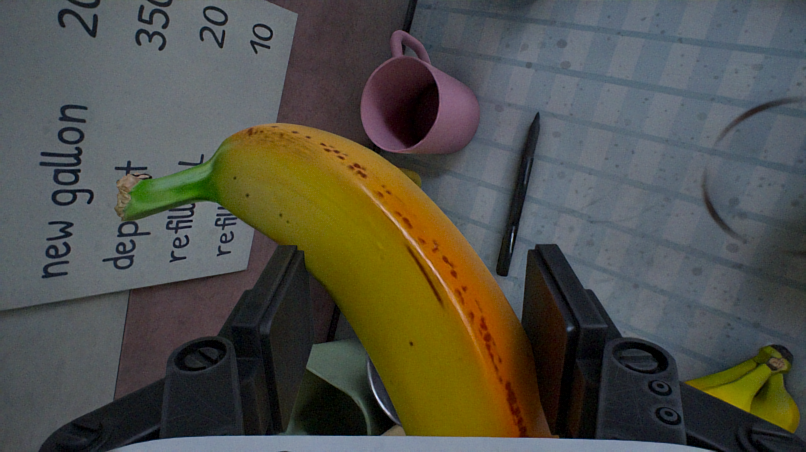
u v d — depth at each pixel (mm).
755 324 351
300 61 410
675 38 370
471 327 115
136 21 291
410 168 500
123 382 371
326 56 432
